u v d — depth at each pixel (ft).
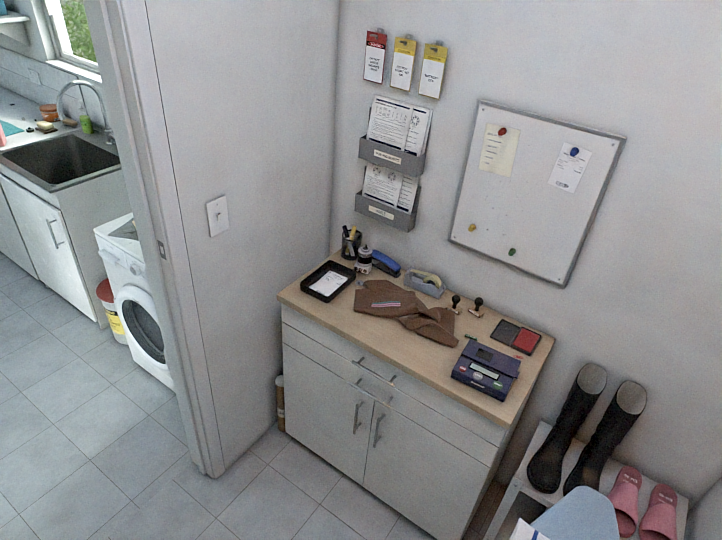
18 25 8.913
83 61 8.767
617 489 5.143
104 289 8.247
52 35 8.893
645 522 4.949
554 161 4.464
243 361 6.186
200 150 4.285
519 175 4.722
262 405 7.058
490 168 4.861
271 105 4.801
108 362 8.347
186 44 3.760
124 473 6.760
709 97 3.621
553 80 4.196
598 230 4.565
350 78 5.388
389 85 5.147
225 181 4.687
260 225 5.397
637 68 3.802
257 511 6.477
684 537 5.175
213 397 5.943
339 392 5.906
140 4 3.344
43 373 8.048
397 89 5.113
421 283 5.818
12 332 8.734
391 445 5.778
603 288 4.798
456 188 5.249
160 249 4.529
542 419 6.037
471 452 4.978
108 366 8.276
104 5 3.328
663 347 4.716
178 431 7.366
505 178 4.820
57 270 8.683
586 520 3.786
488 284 5.583
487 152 4.802
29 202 7.926
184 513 6.381
